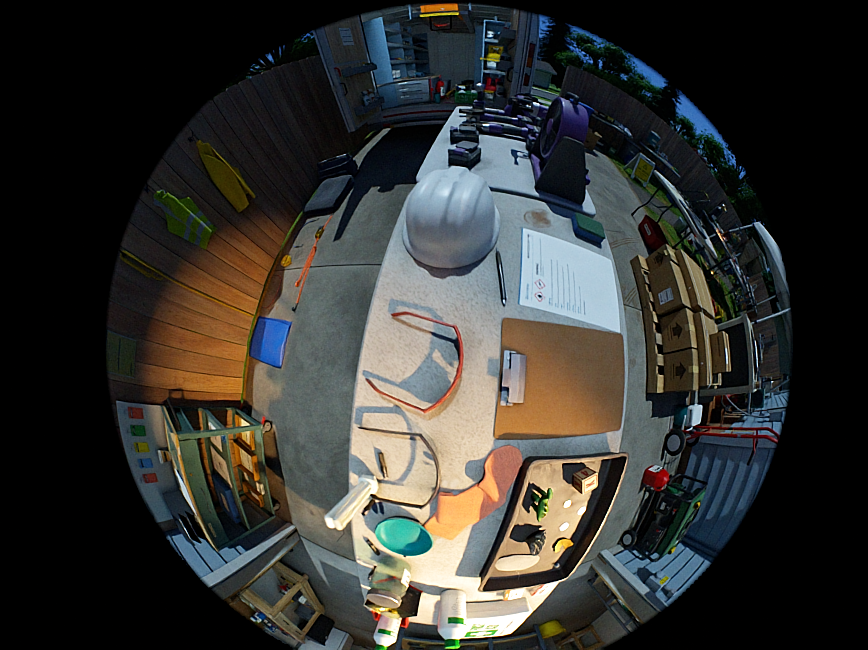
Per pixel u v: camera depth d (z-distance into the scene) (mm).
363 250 1258
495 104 776
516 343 351
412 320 367
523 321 359
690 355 642
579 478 268
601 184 1467
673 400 957
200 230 362
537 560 239
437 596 221
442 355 354
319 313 1173
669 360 850
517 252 393
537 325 357
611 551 644
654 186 1681
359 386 346
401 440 325
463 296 374
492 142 515
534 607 173
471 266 387
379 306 375
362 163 1560
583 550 210
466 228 305
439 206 274
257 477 785
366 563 252
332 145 1278
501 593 216
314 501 908
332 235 1311
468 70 1084
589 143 1596
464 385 343
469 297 374
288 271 1266
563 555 239
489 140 520
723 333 405
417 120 1303
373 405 339
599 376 333
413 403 338
